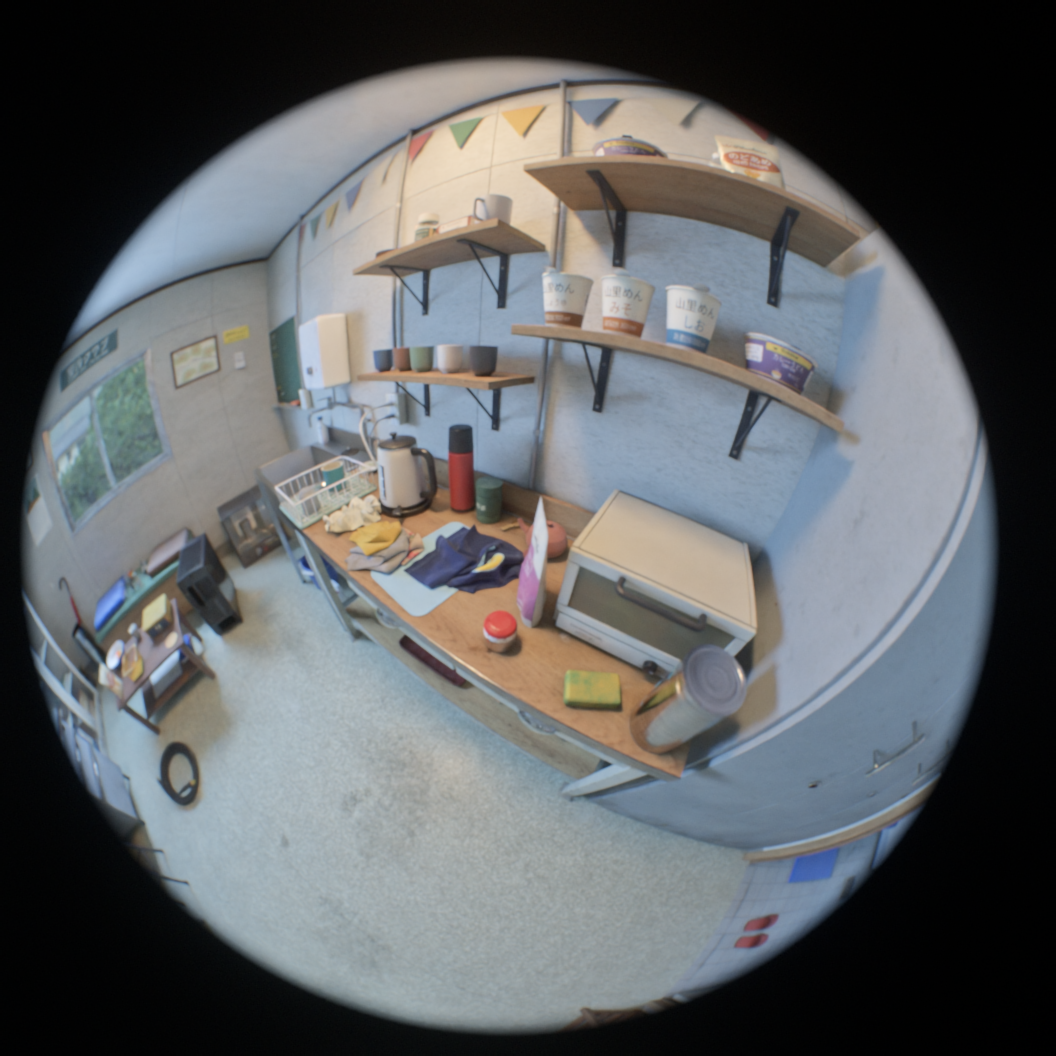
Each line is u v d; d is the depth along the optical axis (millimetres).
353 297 825
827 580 257
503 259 519
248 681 1076
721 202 155
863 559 183
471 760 1009
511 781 947
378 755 969
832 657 192
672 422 558
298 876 418
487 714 1006
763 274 253
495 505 817
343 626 1405
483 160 314
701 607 365
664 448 600
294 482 1390
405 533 746
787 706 238
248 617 1389
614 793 680
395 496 818
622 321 367
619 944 296
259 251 787
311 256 782
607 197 273
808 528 351
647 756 371
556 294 388
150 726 526
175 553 1108
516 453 844
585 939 350
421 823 769
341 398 1209
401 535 712
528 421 765
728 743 328
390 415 972
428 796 865
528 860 677
